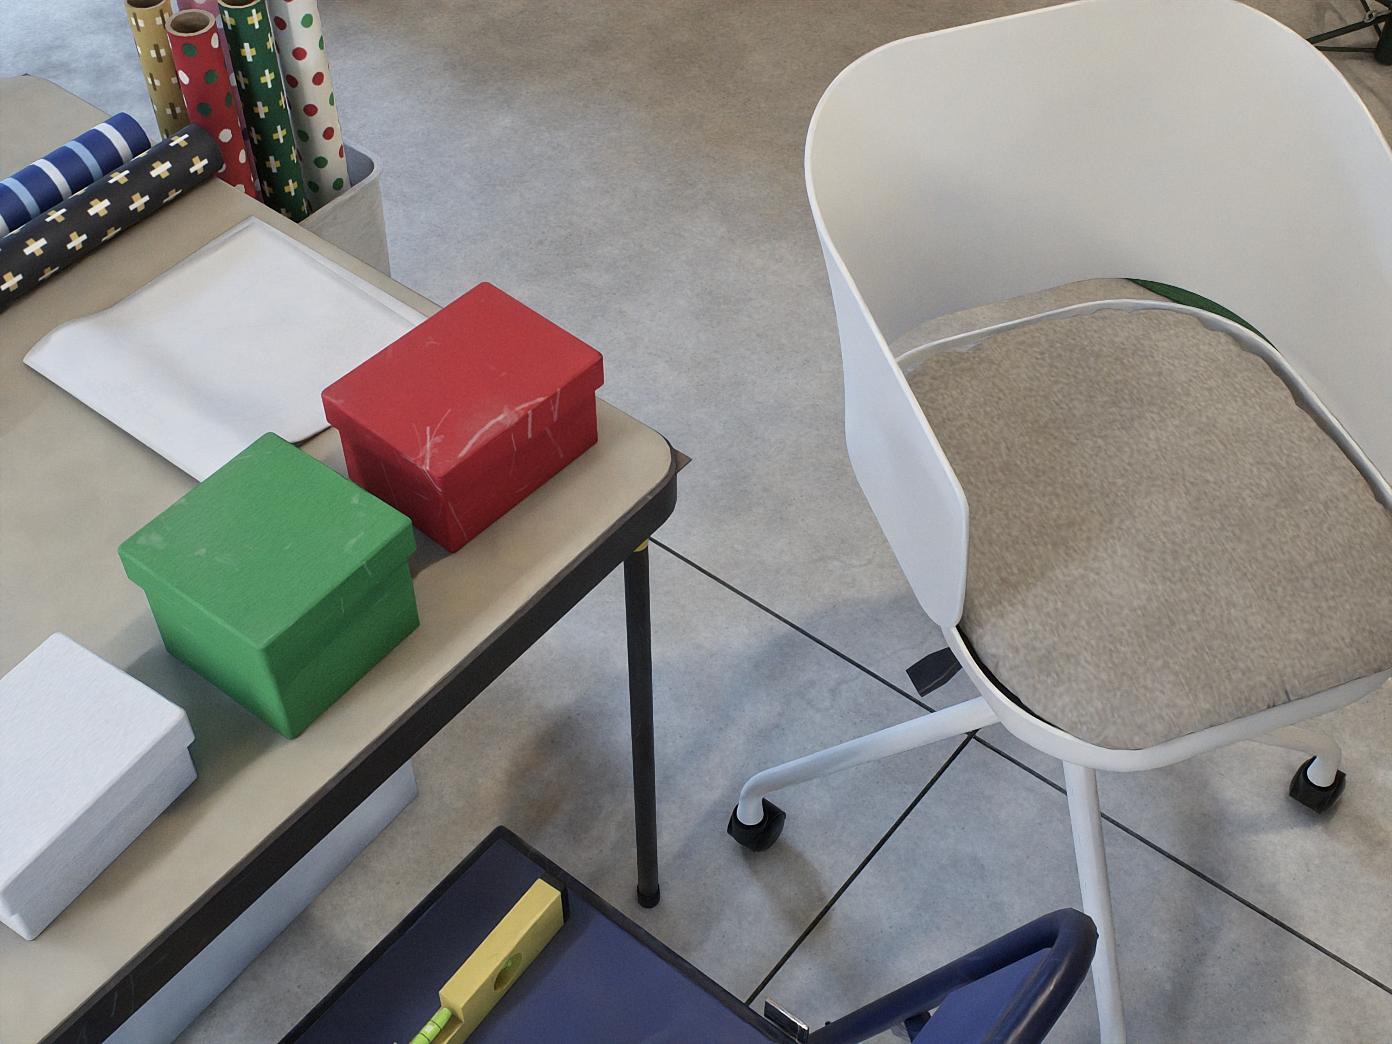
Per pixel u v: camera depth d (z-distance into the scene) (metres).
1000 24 1.489
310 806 1.164
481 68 2.950
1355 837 1.954
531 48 2.989
